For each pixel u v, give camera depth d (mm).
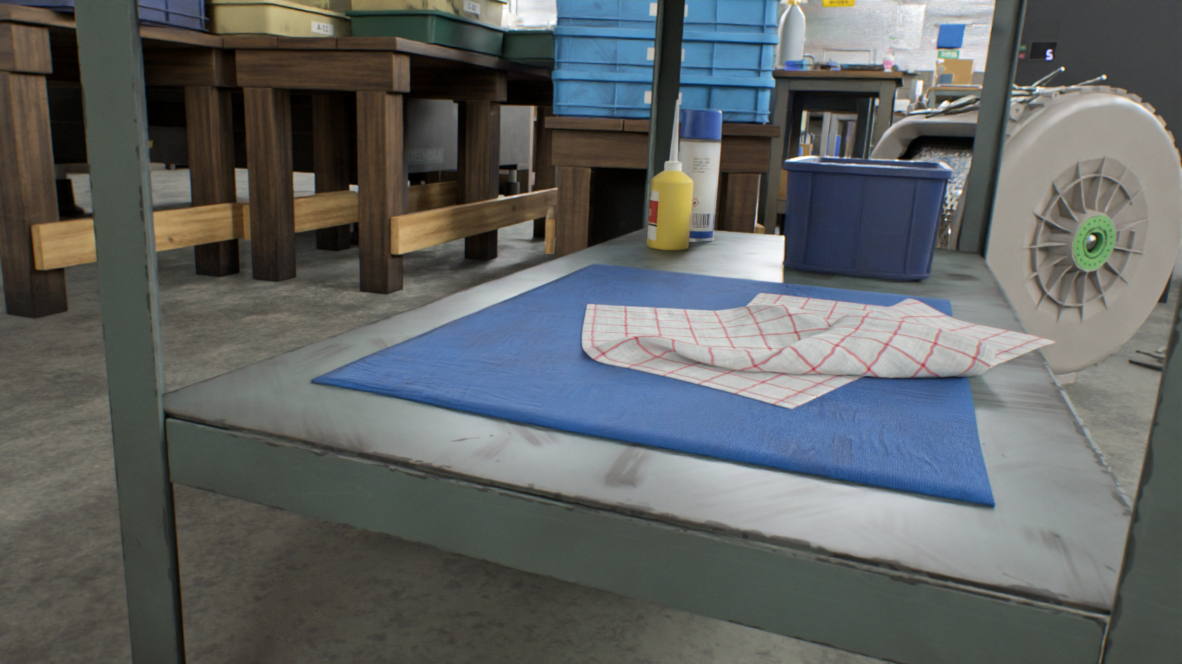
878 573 367
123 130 476
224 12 2118
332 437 489
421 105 3150
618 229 2684
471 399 558
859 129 3313
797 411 560
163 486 522
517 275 1024
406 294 2151
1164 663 327
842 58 10059
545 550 429
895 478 457
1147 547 321
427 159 3240
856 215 1088
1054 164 1444
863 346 642
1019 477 469
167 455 569
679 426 523
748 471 463
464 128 3307
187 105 2194
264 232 2220
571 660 711
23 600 767
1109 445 1269
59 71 2312
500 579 833
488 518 439
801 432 521
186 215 2096
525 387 588
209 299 2008
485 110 2604
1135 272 1571
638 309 850
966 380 647
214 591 793
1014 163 1415
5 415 1216
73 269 2307
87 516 927
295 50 2079
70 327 1708
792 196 1117
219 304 1960
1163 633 325
